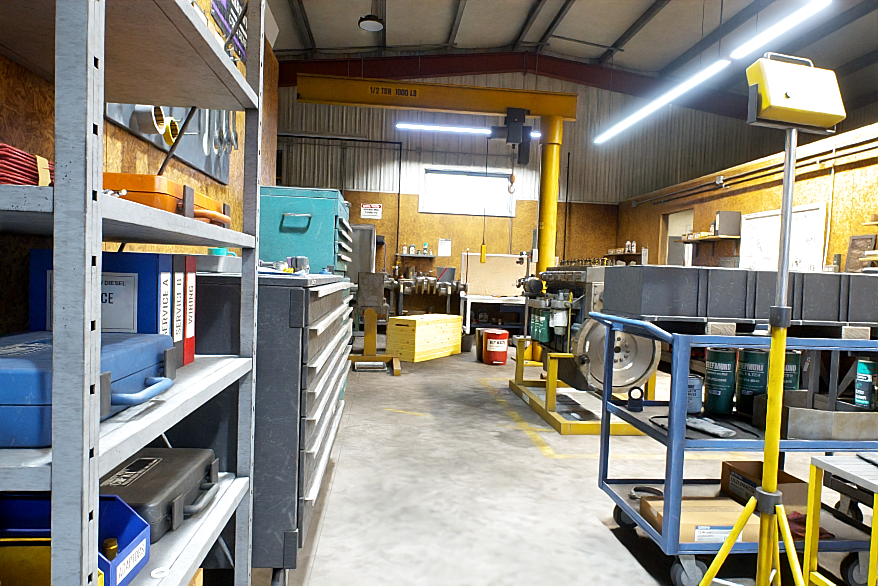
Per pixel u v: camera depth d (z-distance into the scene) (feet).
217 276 4.962
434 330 21.945
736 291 5.936
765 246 19.942
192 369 4.124
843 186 16.811
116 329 3.706
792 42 27.349
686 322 6.226
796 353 7.261
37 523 3.316
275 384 5.057
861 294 6.089
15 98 3.831
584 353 12.066
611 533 7.279
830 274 6.043
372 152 31.497
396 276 31.897
